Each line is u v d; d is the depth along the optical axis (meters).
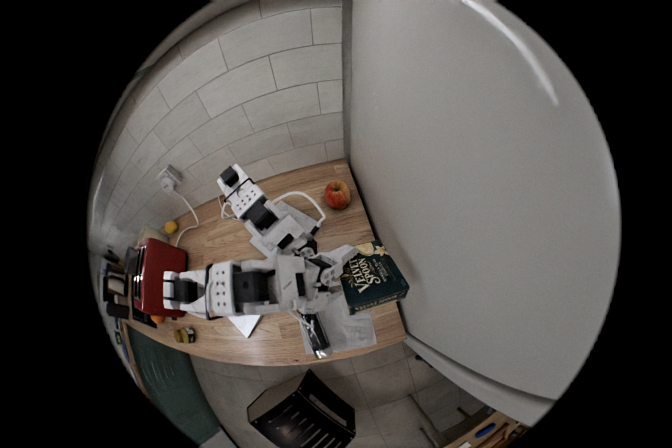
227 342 0.266
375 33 0.099
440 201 0.140
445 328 0.161
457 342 0.133
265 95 0.243
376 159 0.280
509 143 0.052
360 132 0.321
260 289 0.113
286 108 0.298
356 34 0.134
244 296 0.103
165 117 0.116
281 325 0.309
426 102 0.105
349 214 0.436
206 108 0.187
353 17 0.102
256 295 0.106
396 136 0.183
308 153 0.463
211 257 0.366
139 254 0.162
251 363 0.251
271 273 0.153
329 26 0.128
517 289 0.062
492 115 0.054
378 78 0.158
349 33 0.155
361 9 0.073
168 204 0.337
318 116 0.352
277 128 0.342
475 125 0.071
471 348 0.106
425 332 0.225
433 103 0.098
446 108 0.088
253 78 0.190
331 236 0.408
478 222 0.098
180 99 0.115
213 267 0.108
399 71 0.113
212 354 0.235
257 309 0.104
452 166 0.110
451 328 0.147
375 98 0.194
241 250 0.383
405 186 0.204
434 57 0.064
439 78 0.076
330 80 0.262
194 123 0.196
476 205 0.096
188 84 0.100
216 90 0.164
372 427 0.596
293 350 0.284
